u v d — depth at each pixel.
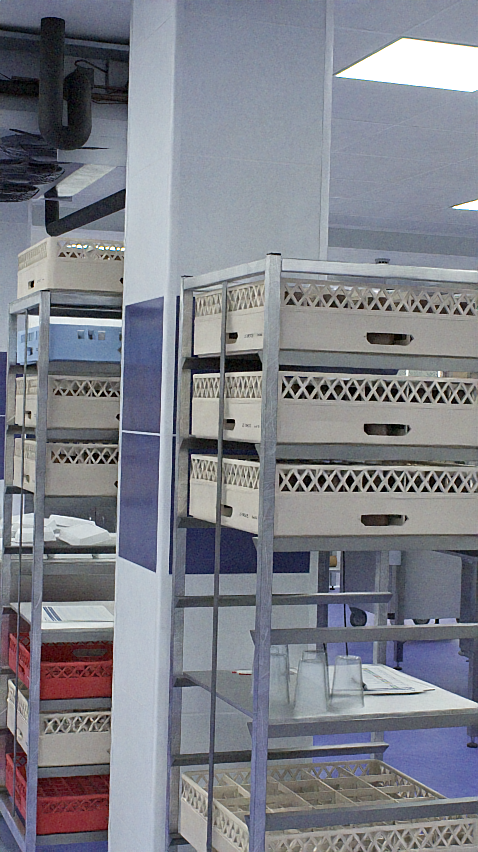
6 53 4.735
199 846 3.011
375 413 2.752
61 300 3.659
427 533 2.798
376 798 3.093
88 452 3.720
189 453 3.266
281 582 3.349
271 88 3.315
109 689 3.750
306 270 2.663
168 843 3.150
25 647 4.171
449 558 8.409
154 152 3.379
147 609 3.343
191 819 3.066
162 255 3.290
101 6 4.355
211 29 3.263
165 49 3.307
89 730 3.736
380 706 2.832
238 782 3.323
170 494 3.251
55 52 4.493
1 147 5.076
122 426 3.615
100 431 3.723
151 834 3.257
